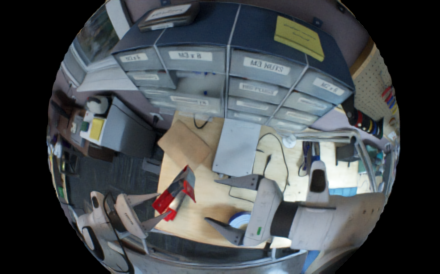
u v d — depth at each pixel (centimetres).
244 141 52.1
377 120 35.2
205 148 66.9
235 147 51.6
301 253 50.3
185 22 17.1
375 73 17.1
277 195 20.0
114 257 14.6
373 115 34.6
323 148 67.1
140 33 18.3
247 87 24.7
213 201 61.5
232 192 62.5
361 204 9.6
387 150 60.6
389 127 31.0
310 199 15.1
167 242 117.4
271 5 19.3
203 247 117.5
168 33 17.6
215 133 69.0
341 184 61.7
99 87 54.3
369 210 7.5
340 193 60.0
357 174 62.4
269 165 65.4
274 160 65.9
